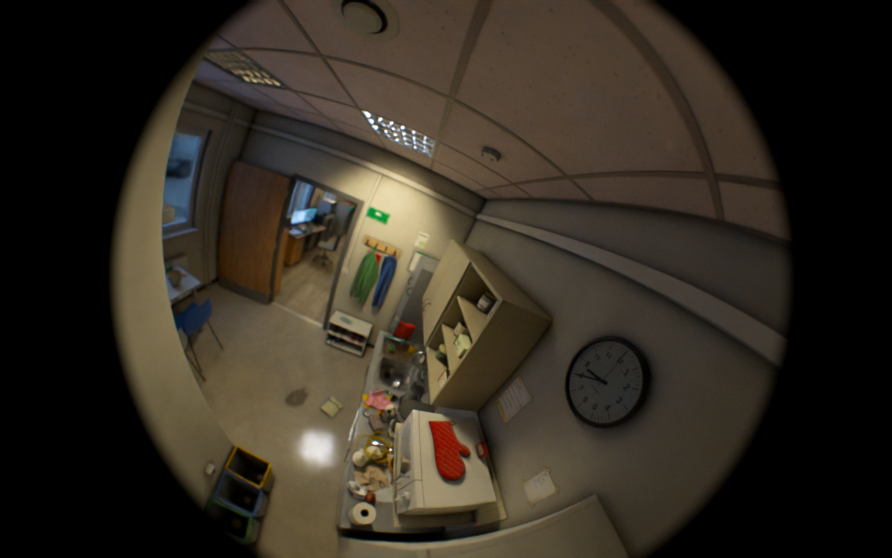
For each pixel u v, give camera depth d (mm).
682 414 236
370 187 2222
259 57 361
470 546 164
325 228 4742
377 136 1565
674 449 204
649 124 240
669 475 172
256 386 1404
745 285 178
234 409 1034
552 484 435
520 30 203
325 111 1177
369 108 924
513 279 1279
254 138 1615
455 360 1017
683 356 302
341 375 2266
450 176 2144
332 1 159
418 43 324
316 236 4961
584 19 120
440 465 599
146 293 177
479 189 2101
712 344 235
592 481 338
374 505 648
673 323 363
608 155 444
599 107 300
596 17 104
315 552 421
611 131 346
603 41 141
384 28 285
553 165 726
